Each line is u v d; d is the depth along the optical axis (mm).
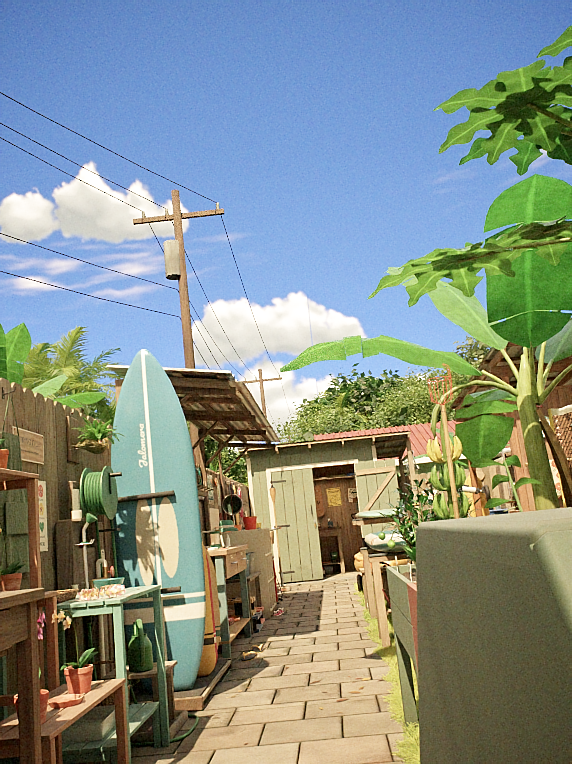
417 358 4562
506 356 4447
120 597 3112
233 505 9996
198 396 6485
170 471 4608
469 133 2087
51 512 3860
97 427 4240
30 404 3736
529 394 4238
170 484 4597
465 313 4665
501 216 3601
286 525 13215
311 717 3838
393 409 42580
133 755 3474
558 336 4693
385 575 8000
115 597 3131
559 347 4542
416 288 2381
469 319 4625
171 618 4483
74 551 3821
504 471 14305
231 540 8484
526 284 3945
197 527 4567
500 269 2286
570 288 3910
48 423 3953
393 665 4974
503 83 1888
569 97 1946
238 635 7170
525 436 4214
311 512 13192
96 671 4100
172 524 4562
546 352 4638
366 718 3708
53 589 3775
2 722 2351
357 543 14725
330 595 10232
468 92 1880
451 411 42365
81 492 3973
